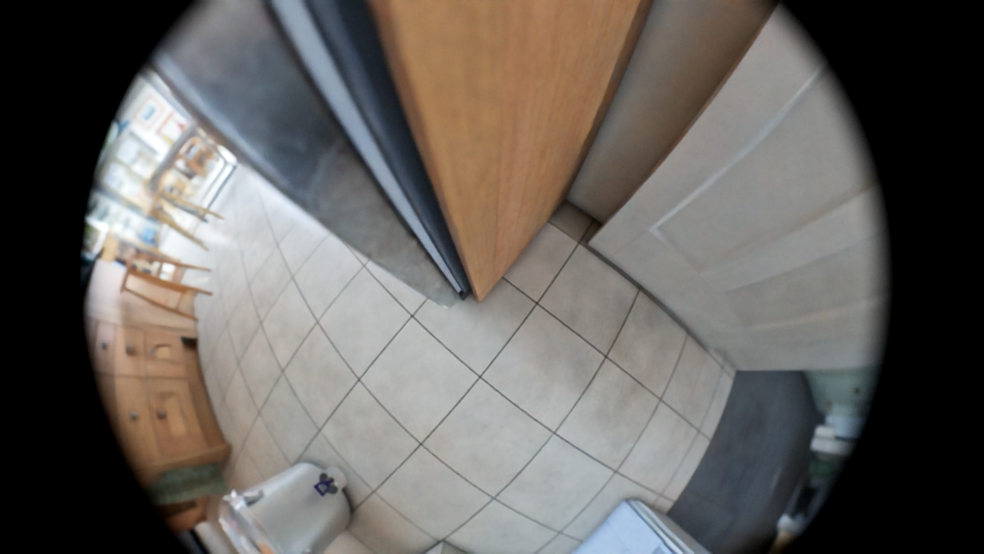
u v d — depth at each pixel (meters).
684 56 0.169
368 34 0.054
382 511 0.419
